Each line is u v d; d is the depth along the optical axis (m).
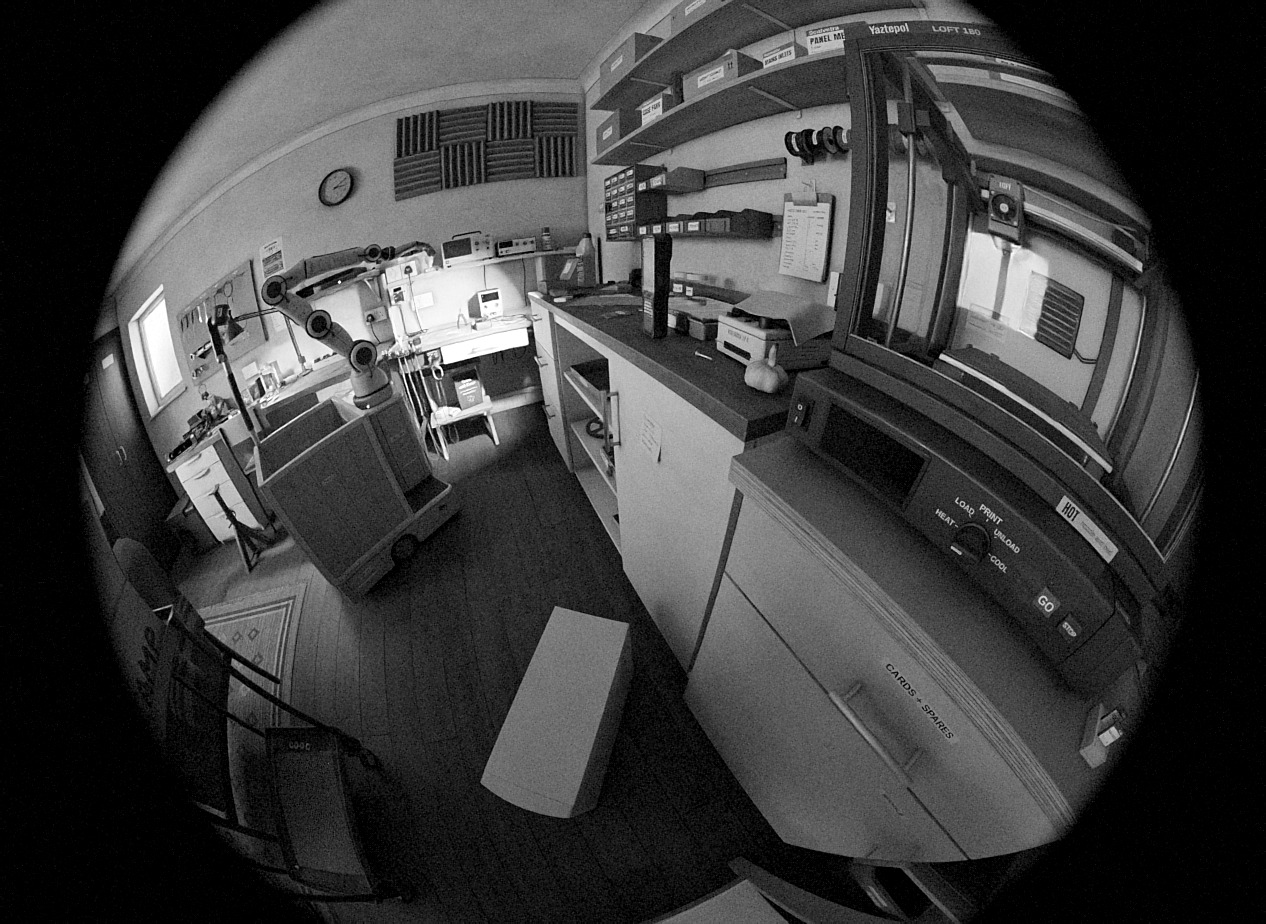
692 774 0.650
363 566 0.998
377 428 1.091
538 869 0.390
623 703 0.790
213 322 0.389
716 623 0.464
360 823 0.330
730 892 0.260
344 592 0.918
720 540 0.487
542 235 1.730
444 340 1.426
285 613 0.858
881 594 0.174
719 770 0.653
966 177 0.153
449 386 2.097
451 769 0.598
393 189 1.198
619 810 0.565
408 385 1.937
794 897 0.158
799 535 0.239
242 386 1.166
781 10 0.223
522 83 1.087
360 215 1.176
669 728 0.769
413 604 1.058
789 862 0.381
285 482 0.666
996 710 0.083
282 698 0.553
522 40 0.646
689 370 0.473
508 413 2.338
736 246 0.925
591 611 1.101
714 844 0.468
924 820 0.115
